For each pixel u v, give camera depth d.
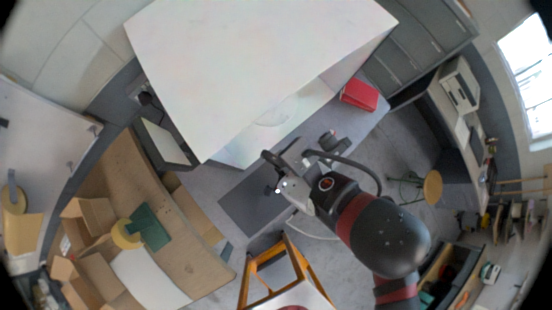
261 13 0.258
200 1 0.259
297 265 0.754
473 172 0.824
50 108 0.197
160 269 0.467
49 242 0.356
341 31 0.262
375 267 0.150
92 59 0.264
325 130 0.715
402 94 1.504
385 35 0.353
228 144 0.674
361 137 0.722
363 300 1.268
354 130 0.725
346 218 0.205
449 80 0.820
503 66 0.432
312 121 0.718
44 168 0.242
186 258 0.496
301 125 0.711
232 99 0.225
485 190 0.812
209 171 0.655
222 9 0.256
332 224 0.224
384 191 1.496
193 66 0.230
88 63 0.260
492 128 0.810
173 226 0.514
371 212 0.183
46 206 0.287
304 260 1.154
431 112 1.535
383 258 0.143
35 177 0.204
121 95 0.450
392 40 1.087
